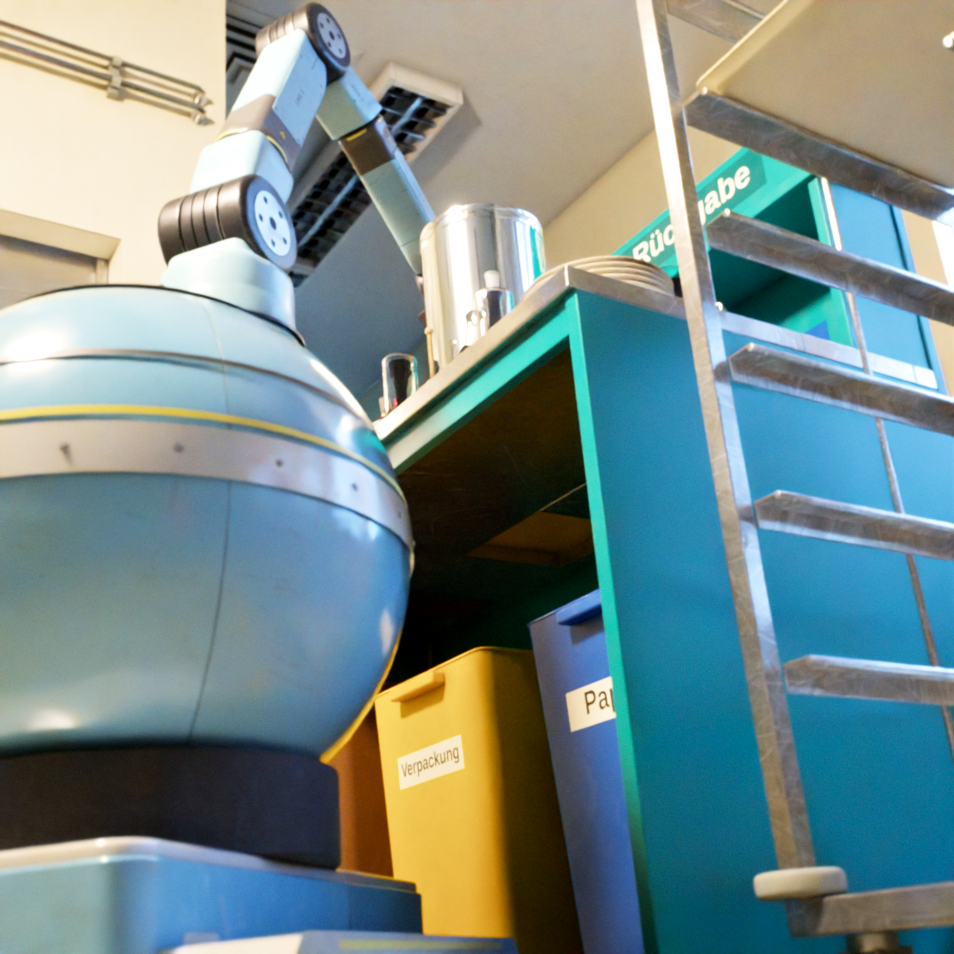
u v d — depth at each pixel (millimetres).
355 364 6295
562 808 1588
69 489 912
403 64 4268
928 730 1418
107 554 907
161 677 925
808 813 1264
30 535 903
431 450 1757
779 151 1468
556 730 1616
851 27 1303
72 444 921
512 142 4714
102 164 2846
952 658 1493
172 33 3107
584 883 1536
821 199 1727
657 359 1399
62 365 965
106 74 2885
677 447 1362
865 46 1332
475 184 4944
